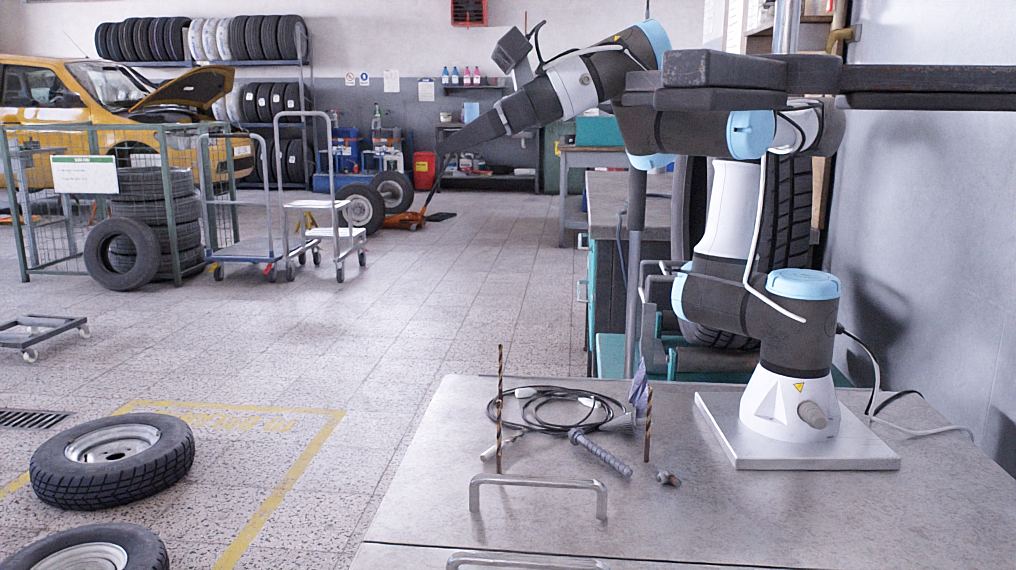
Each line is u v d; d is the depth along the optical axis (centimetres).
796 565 69.3
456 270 515.9
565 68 77.8
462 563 63.8
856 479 85.1
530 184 982.5
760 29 200.5
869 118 159.9
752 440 91.3
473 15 917.7
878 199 154.1
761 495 81.7
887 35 151.1
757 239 92.5
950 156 124.2
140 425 245.1
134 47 929.4
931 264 130.1
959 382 119.3
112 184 454.7
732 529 75.2
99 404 287.6
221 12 968.7
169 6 973.8
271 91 933.6
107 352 346.9
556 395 108.1
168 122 761.6
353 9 950.1
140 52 928.5
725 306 96.0
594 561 62.8
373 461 243.7
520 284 477.4
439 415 102.5
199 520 208.6
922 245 133.7
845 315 171.4
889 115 149.5
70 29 995.6
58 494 209.7
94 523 206.4
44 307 421.6
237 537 200.6
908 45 141.2
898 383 142.1
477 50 946.7
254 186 964.3
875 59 157.2
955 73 55.5
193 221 496.6
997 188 109.8
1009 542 72.6
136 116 703.7
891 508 79.0
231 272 508.4
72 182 457.2
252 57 921.9
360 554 71.0
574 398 107.1
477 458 90.2
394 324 392.1
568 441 94.8
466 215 759.4
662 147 81.4
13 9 997.0
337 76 973.7
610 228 190.2
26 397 293.7
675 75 42.2
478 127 74.8
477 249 588.0
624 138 84.8
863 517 77.3
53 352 346.4
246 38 906.4
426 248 591.5
